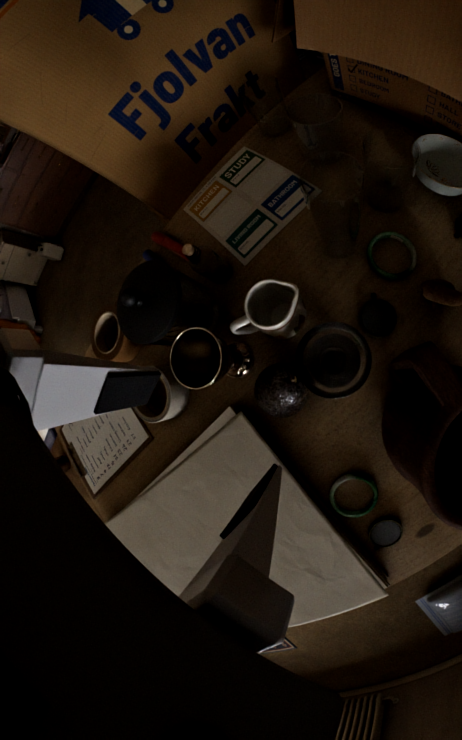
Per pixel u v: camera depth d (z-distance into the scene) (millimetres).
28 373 58
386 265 271
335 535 282
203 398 405
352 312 297
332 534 284
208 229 392
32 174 1365
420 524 249
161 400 447
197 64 275
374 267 270
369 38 95
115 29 148
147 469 472
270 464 326
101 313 452
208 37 224
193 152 465
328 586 281
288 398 252
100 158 357
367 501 288
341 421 308
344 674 853
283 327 263
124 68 225
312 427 326
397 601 795
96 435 541
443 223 226
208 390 400
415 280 255
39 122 228
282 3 110
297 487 308
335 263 303
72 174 1610
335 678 876
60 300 1998
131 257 1536
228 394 384
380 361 283
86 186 1812
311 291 321
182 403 403
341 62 180
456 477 171
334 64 191
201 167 513
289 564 311
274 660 1098
